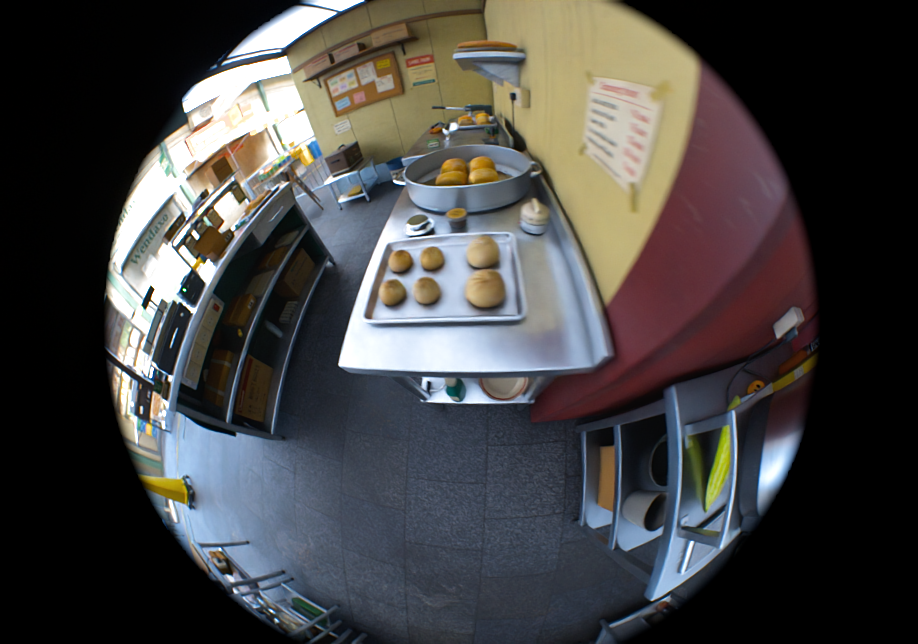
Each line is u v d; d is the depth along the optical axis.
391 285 0.435
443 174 0.610
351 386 1.213
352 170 1.938
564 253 0.476
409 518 0.818
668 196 0.141
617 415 0.591
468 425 1.052
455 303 0.437
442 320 0.398
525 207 0.486
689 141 0.075
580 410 0.681
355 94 1.371
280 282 1.325
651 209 0.181
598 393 0.408
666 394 0.346
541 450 0.941
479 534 0.752
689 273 0.137
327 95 1.278
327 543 0.694
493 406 1.086
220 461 0.891
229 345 0.876
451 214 0.535
